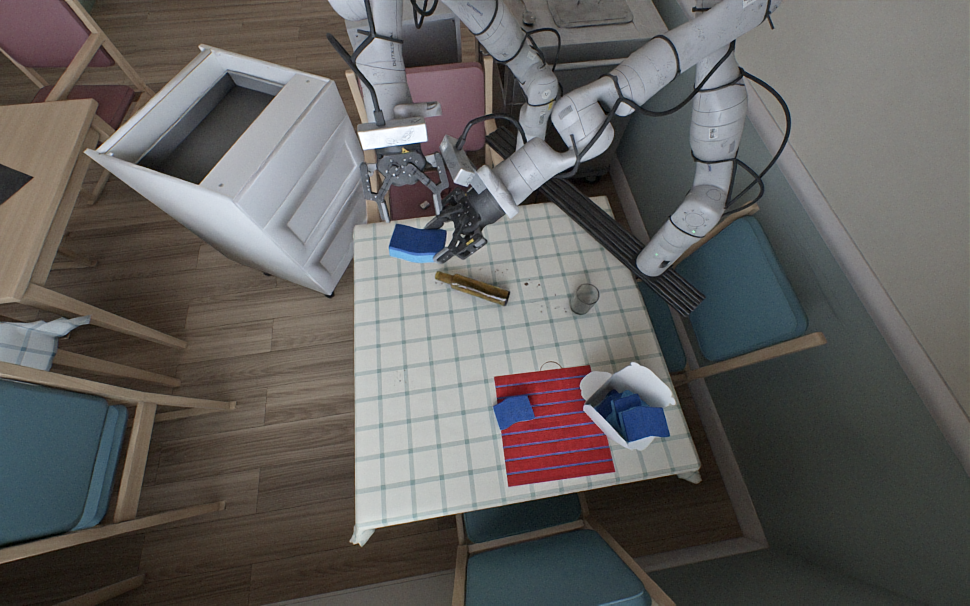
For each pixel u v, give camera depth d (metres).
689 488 1.558
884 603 0.917
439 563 1.440
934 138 0.761
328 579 1.415
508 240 1.180
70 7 1.592
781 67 1.072
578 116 0.520
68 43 1.681
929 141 0.769
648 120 1.787
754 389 1.344
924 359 0.821
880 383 0.925
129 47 2.683
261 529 1.478
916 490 0.878
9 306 1.853
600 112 0.527
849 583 1.036
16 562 1.424
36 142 1.329
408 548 1.458
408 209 1.562
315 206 1.428
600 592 0.708
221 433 1.623
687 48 0.513
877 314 0.895
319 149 1.337
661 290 1.081
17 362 1.068
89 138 1.435
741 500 1.473
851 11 0.877
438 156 0.591
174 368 1.736
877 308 0.894
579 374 1.007
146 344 1.782
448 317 1.070
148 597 1.385
